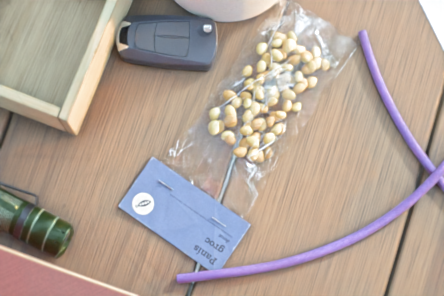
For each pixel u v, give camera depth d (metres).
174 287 0.609
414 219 0.621
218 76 0.640
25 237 0.592
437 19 0.651
